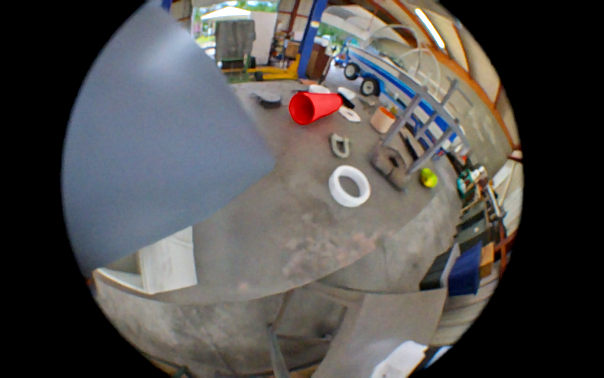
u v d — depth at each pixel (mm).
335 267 201
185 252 144
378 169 343
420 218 1384
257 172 71
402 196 321
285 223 228
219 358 322
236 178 56
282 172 281
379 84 2733
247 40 1539
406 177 327
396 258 1044
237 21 1285
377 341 122
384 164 328
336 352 126
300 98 370
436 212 1535
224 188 59
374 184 318
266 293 162
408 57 3682
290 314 697
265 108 394
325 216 249
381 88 2645
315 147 340
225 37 1411
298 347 527
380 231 252
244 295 154
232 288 155
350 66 3309
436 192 389
